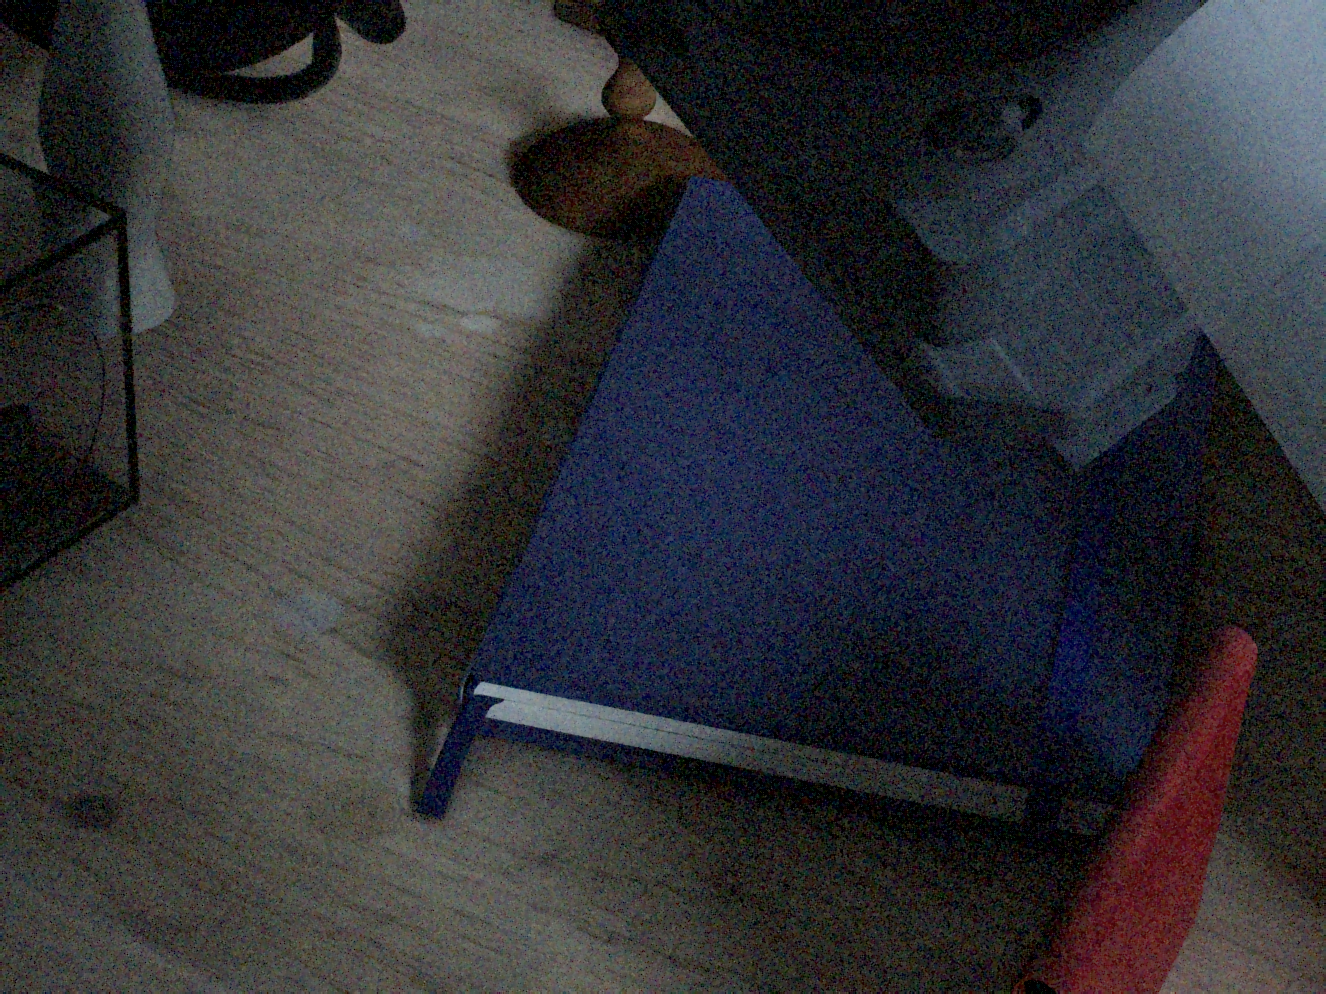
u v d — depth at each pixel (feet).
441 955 1.959
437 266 2.616
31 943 2.016
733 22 1.267
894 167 1.353
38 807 2.045
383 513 2.331
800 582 2.198
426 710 2.150
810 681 2.110
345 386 2.463
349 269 2.603
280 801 2.065
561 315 2.566
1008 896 2.035
